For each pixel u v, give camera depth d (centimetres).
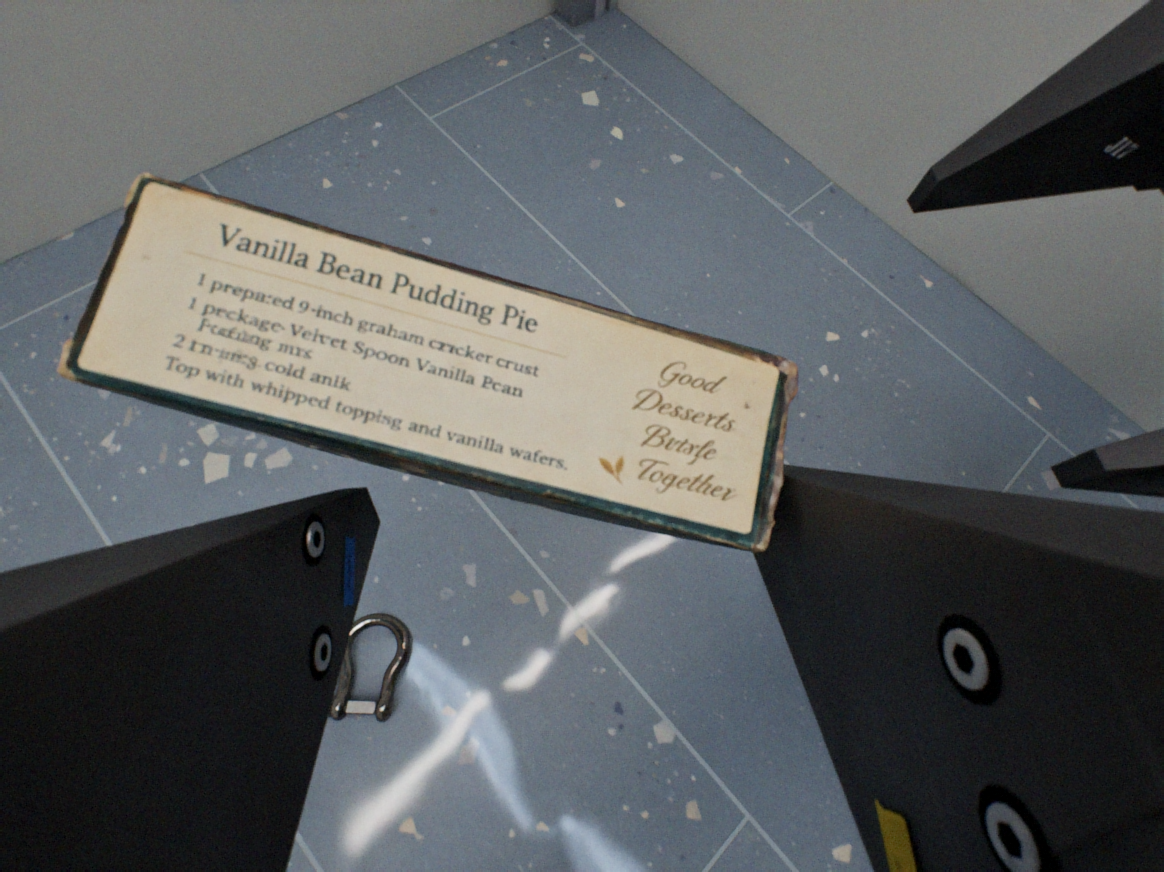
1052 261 56.5
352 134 63.7
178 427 48.8
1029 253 57.6
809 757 44.2
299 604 8.2
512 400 8.8
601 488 8.8
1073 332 59.0
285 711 7.6
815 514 8.5
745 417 9.5
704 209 65.1
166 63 50.5
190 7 48.8
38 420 47.8
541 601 46.5
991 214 58.1
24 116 46.5
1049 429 58.5
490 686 43.7
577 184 64.5
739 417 9.5
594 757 42.6
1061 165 14.8
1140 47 12.6
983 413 58.3
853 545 7.4
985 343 61.9
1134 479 12.2
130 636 5.0
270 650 7.4
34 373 49.3
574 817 41.0
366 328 8.6
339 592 9.7
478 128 66.2
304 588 8.4
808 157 69.6
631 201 64.3
